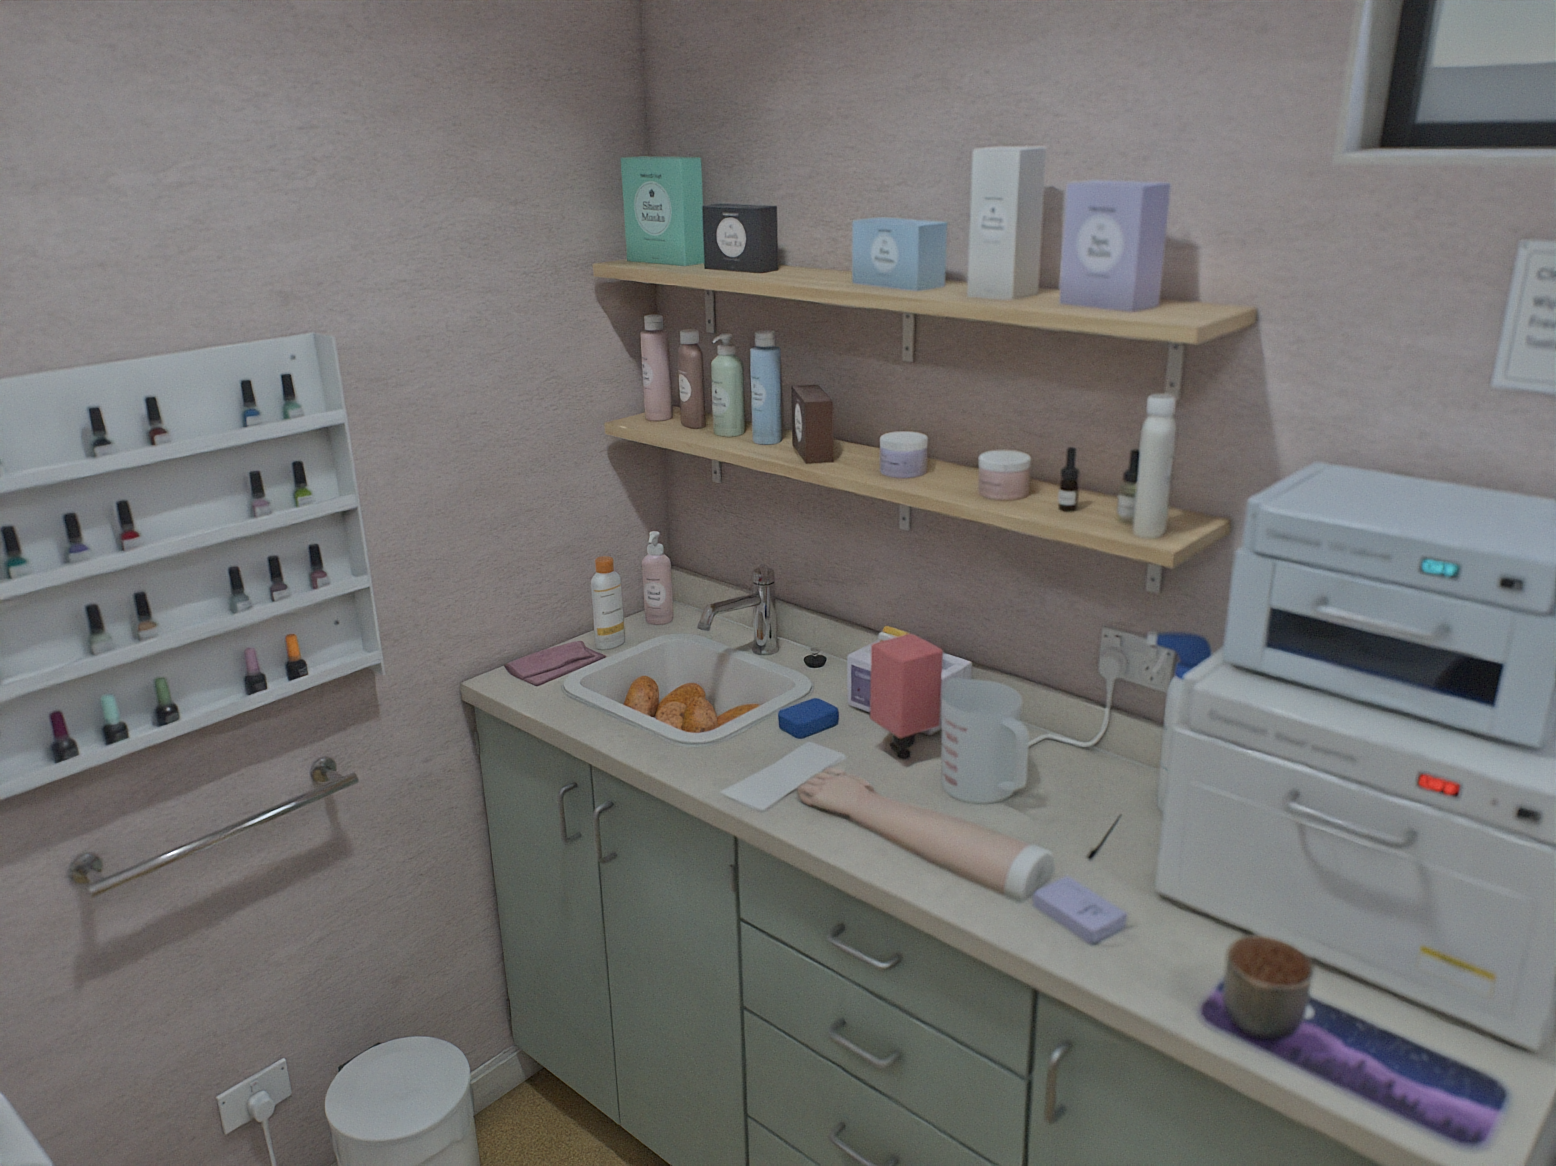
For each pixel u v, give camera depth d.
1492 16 1.443
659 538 2.462
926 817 1.657
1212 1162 1.371
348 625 1.986
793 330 2.106
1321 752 1.344
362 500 1.958
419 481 2.026
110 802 1.777
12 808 1.682
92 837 1.770
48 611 1.652
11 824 1.686
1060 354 1.776
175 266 1.674
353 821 2.085
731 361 2.091
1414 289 1.445
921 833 1.640
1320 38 1.438
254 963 2.009
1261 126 1.507
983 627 2.009
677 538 2.468
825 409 1.937
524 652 2.273
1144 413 1.714
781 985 1.816
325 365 1.832
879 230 1.786
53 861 1.738
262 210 1.741
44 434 1.599
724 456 2.057
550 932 2.242
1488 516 1.332
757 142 2.044
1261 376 1.591
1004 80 1.716
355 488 1.879
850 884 1.618
